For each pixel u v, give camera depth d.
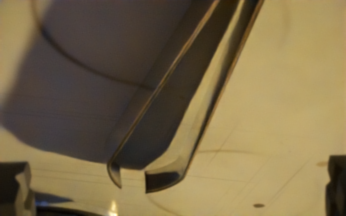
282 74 0.205
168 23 0.190
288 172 0.255
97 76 0.213
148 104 0.200
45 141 0.249
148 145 0.246
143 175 0.265
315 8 0.180
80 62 0.208
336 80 0.206
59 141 0.248
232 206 0.282
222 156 0.249
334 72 0.202
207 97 0.209
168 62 0.188
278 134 0.233
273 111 0.222
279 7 0.181
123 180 0.270
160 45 0.198
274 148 0.241
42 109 0.231
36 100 0.227
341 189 0.161
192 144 0.223
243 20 0.175
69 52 0.204
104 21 0.191
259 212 0.285
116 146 0.222
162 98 0.220
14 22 0.194
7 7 0.189
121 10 0.187
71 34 0.197
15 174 0.166
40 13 0.190
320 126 0.227
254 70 0.205
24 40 0.201
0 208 0.158
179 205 0.285
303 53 0.196
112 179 0.240
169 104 0.223
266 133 0.233
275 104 0.219
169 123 0.233
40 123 0.239
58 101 0.226
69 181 0.274
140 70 0.209
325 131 0.230
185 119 0.230
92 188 0.278
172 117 0.229
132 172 0.264
